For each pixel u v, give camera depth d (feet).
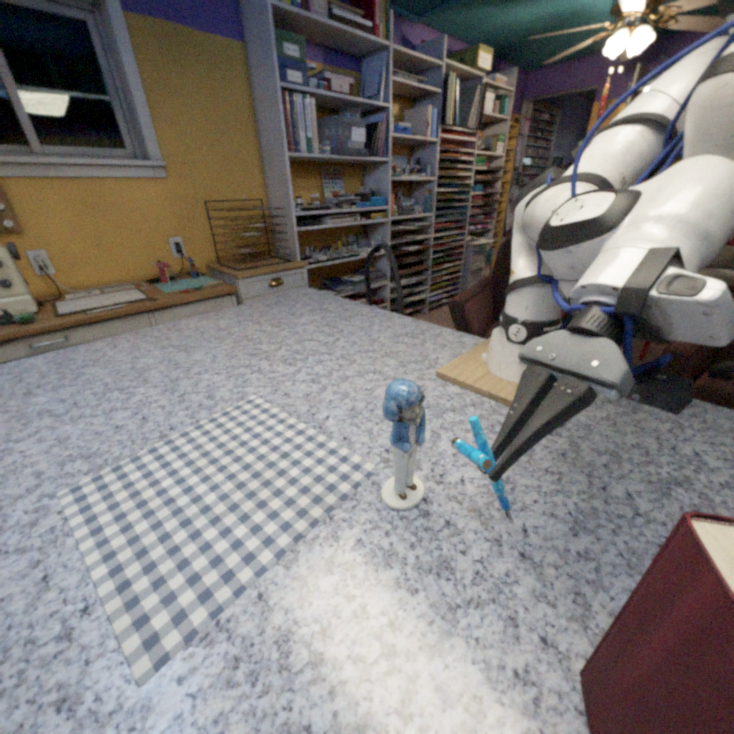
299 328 3.572
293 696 0.970
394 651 1.060
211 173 6.464
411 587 1.229
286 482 1.681
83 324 4.560
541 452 1.838
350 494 1.607
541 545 1.362
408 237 9.531
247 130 6.643
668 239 1.000
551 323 2.186
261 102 6.368
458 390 2.417
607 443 1.891
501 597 1.193
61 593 1.235
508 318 2.298
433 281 11.042
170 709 0.951
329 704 0.954
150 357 3.011
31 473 1.775
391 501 1.538
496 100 10.179
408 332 3.411
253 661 1.045
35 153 5.126
